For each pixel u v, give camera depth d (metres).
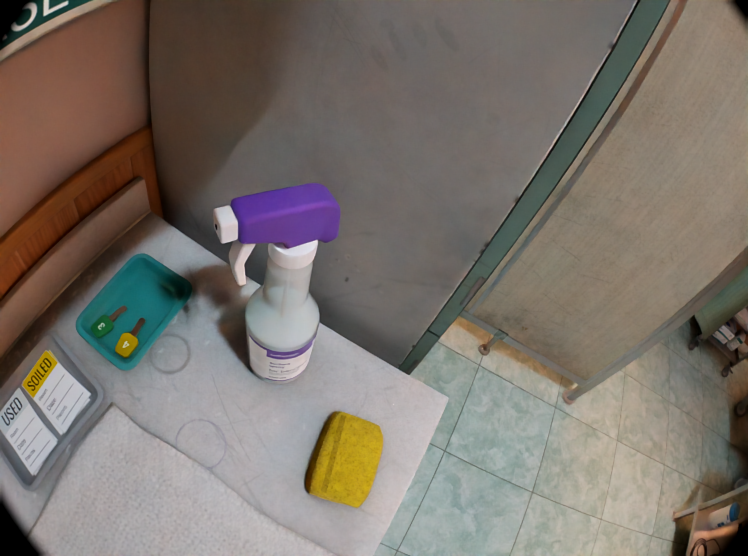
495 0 0.207
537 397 1.540
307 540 0.322
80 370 0.336
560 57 0.213
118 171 0.430
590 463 1.395
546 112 0.243
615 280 1.105
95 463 0.295
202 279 0.473
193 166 0.452
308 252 0.282
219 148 0.410
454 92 0.265
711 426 1.689
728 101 0.607
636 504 1.300
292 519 0.336
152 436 0.337
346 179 0.363
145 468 0.315
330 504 0.357
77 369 0.341
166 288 0.445
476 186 0.308
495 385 1.525
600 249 1.068
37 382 0.312
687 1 0.514
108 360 0.371
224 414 0.383
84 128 0.344
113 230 0.453
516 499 1.241
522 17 0.207
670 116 0.730
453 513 1.166
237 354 0.429
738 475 1.494
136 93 0.394
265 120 0.357
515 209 0.314
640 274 1.046
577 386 1.513
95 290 0.413
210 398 0.389
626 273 1.070
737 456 1.589
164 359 0.397
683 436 1.595
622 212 0.962
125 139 0.419
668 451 1.514
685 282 0.974
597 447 1.451
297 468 0.371
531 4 0.198
